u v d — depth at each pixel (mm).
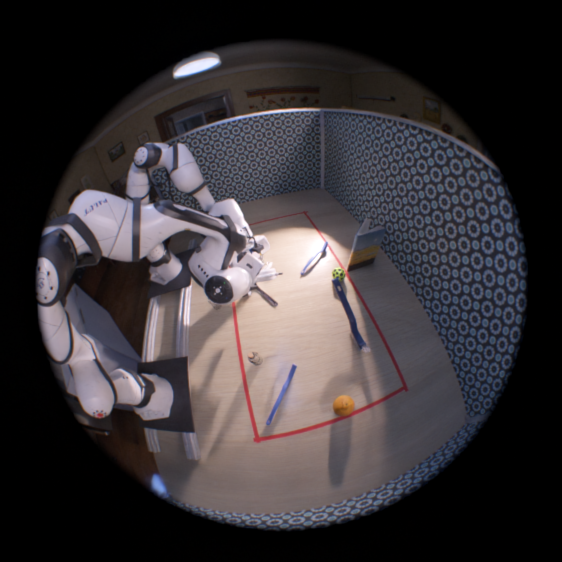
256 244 630
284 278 812
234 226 397
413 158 433
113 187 2428
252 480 335
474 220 291
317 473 340
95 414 152
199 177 522
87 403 145
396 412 422
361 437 398
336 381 529
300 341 631
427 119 1161
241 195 1253
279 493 297
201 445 415
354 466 335
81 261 174
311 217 1082
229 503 254
